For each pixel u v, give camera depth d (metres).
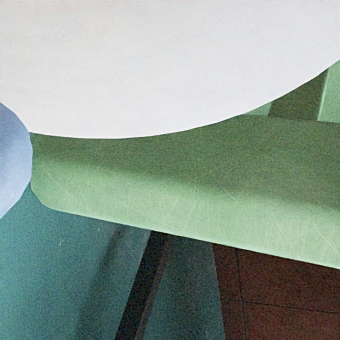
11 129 0.083
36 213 0.850
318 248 0.368
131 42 0.122
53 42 0.125
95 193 0.400
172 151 0.407
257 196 0.374
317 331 1.841
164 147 0.410
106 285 1.083
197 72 0.123
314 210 0.364
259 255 1.707
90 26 0.121
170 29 0.118
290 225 0.367
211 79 0.123
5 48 0.129
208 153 0.404
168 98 0.128
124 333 0.954
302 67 0.117
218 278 1.796
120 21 0.119
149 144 0.413
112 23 0.120
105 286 1.079
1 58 0.130
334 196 0.370
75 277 0.972
